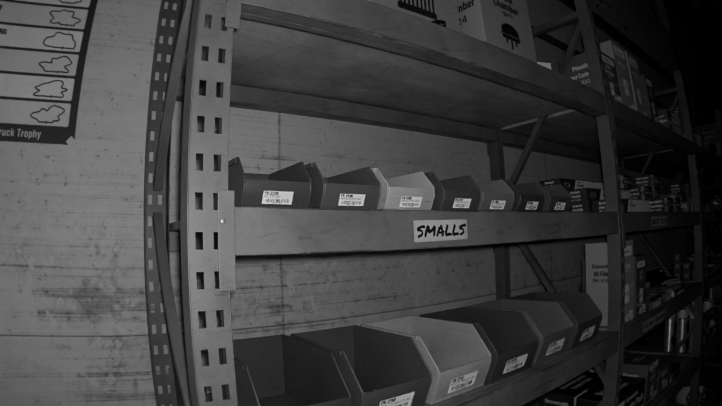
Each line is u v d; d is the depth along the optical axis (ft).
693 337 5.868
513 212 2.901
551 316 3.545
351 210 2.196
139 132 3.165
